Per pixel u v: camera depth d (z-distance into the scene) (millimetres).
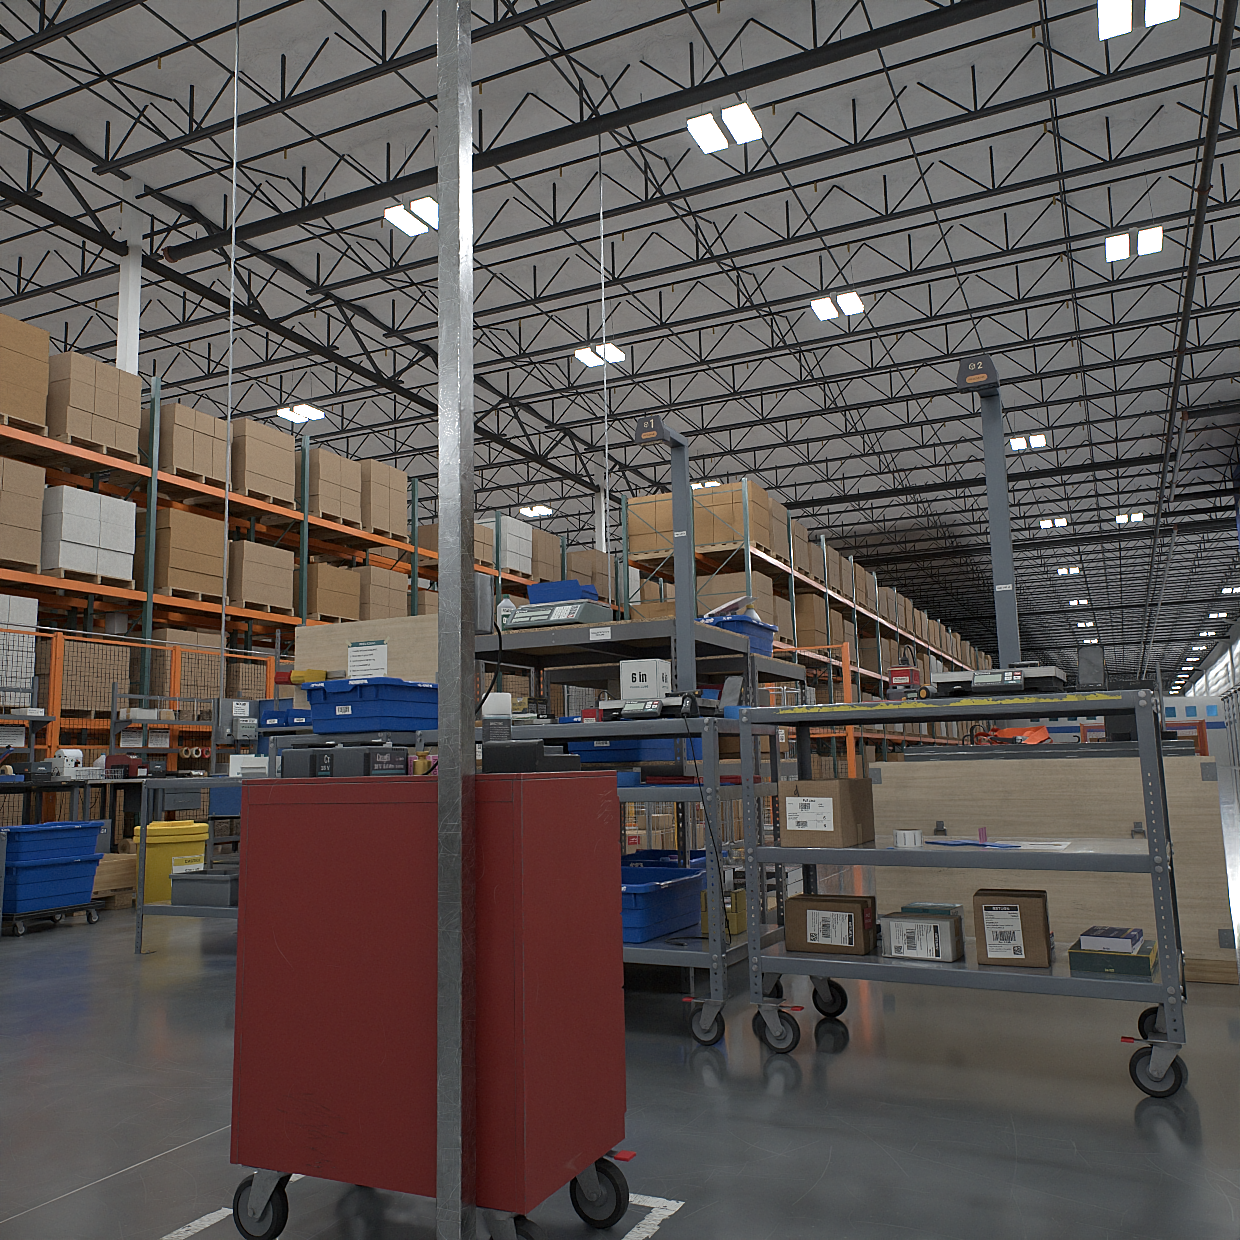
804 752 4058
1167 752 4496
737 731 3777
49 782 9792
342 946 2065
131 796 11149
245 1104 2119
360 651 6191
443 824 1915
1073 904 4575
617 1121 2172
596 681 6444
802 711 3445
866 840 3575
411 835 2027
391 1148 1965
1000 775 4760
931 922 3285
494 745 2152
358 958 2046
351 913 2065
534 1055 1901
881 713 3325
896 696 3805
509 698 2382
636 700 3908
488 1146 1881
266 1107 2096
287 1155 2061
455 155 2083
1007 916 3187
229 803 9611
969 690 3296
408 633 6061
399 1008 1993
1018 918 3175
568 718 4655
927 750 4924
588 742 4628
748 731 3521
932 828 4858
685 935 3857
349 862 2081
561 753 2245
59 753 10616
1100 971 3058
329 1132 2027
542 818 1994
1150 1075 2902
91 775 10621
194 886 5602
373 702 4123
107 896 7570
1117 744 4581
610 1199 2137
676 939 3773
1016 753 4750
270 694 13555
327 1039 2054
